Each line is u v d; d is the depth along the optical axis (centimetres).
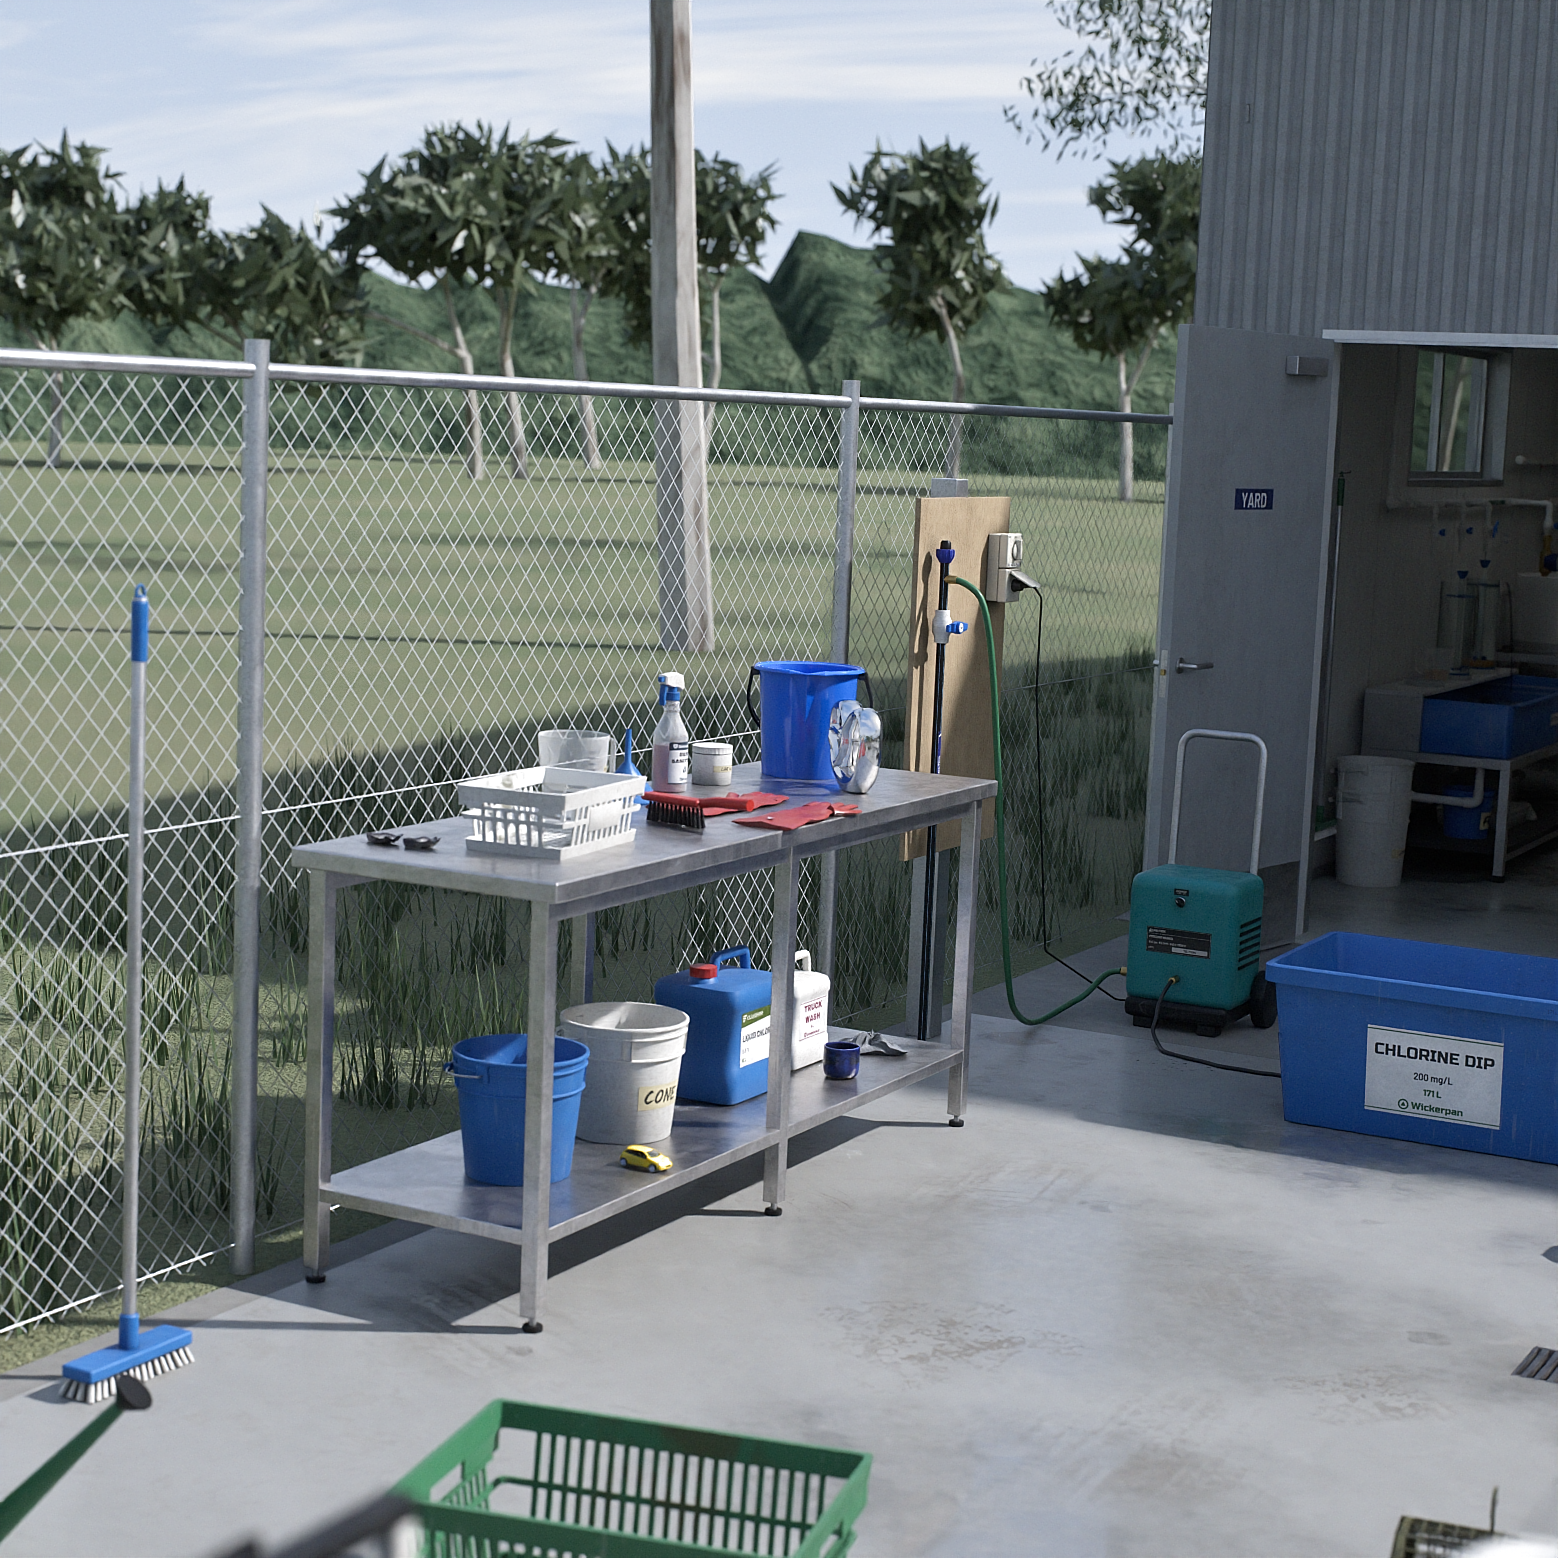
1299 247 948.2
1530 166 908.4
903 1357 520.0
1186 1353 528.7
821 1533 376.6
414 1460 459.1
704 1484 454.1
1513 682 1263.0
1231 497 891.1
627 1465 413.7
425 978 766.7
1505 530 1327.5
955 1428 484.2
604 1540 371.4
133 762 475.1
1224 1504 454.5
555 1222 528.9
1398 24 927.0
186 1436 465.3
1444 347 1237.9
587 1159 574.4
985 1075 748.8
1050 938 938.0
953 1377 510.1
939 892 787.1
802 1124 614.6
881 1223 606.5
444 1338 519.9
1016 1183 643.0
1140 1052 784.3
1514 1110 680.4
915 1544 433.2
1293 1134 698.7
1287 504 921.4
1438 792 1264.8
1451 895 1080.1
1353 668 1127.3
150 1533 424.9
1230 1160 671.2
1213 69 956.8
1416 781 1229.5
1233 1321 549.0
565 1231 530.0
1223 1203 633.3
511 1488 448.9
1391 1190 650.0
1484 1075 682.3
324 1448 462.6
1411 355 1157.5
